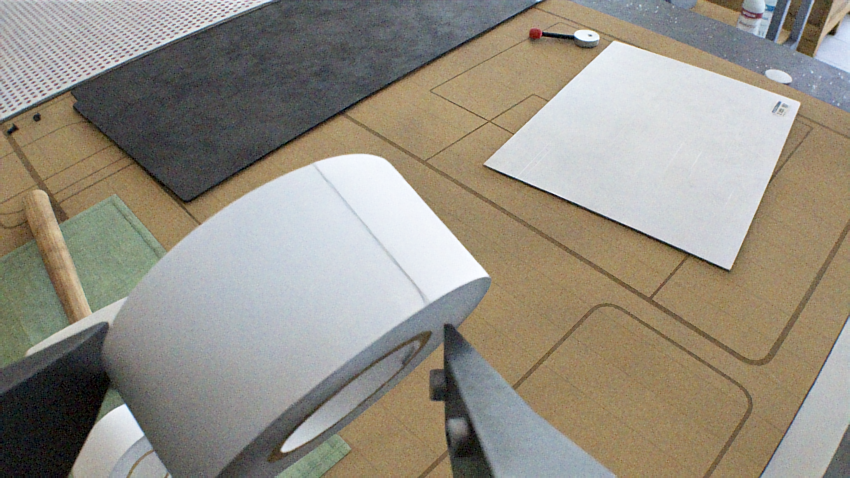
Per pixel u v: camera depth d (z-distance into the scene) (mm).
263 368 96
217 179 708
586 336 548
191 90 857
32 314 570
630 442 473
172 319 101
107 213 677
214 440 98
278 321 98
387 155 744
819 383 520
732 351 532
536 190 693
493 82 864
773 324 552
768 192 688
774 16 2063
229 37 976
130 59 942
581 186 693
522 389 511
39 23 1074
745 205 668
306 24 1000
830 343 534
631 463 461
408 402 504
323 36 966
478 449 83
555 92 843
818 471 460
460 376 100
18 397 95
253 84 863
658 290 586
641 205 669
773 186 696
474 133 774
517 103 824
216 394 98
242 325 98
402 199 123
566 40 957
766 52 968
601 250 625
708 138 760
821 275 595
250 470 118
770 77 882
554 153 738
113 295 588
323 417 148
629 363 527
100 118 814
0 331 554
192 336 100
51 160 757
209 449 98
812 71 925
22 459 96
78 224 664
